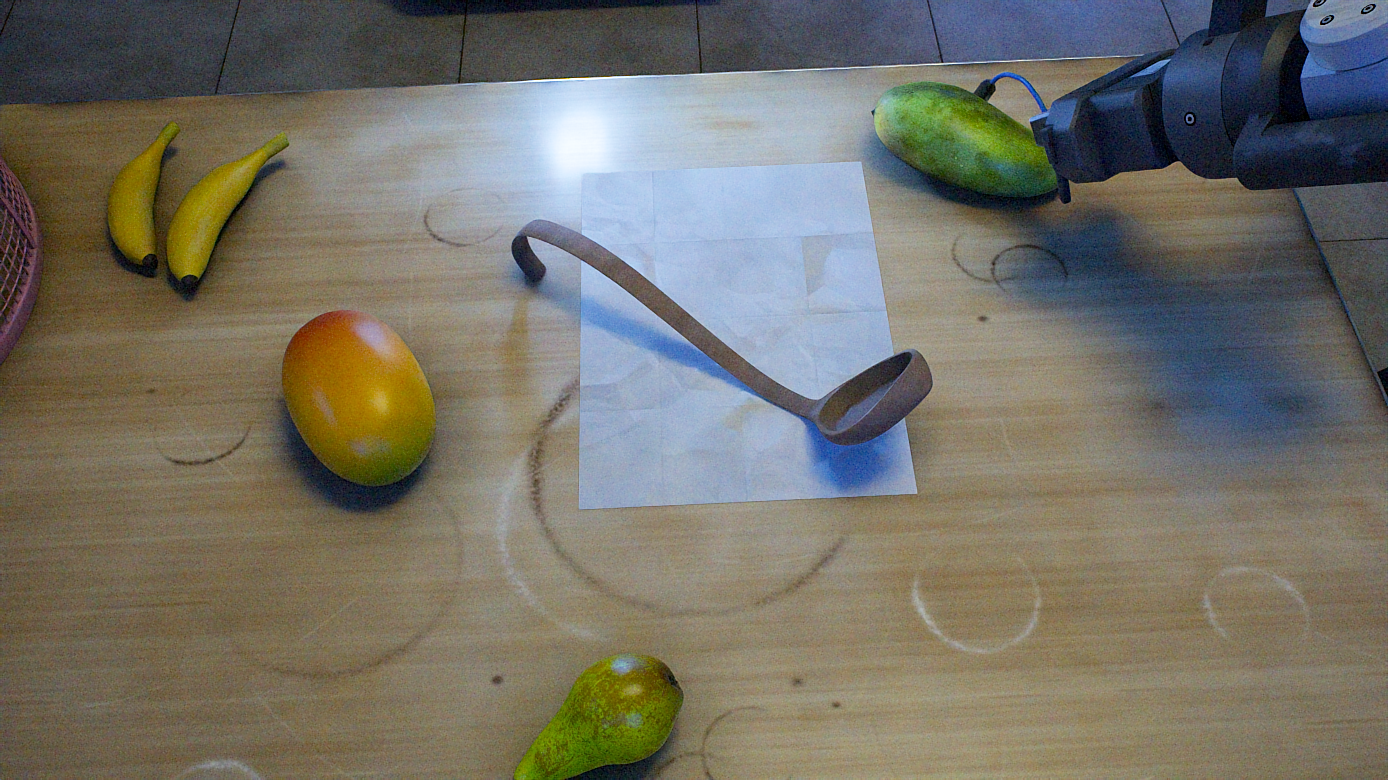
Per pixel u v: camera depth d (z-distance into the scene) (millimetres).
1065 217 977
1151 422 866
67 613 796
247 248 973
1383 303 1901
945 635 778
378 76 2237
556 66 2245
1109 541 813
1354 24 653
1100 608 786
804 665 768
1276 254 952
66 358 914
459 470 853
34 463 862
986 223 975
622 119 1050
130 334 926
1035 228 971
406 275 955
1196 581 796
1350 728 739
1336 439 855
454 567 810
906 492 837
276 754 741
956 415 872
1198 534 815
